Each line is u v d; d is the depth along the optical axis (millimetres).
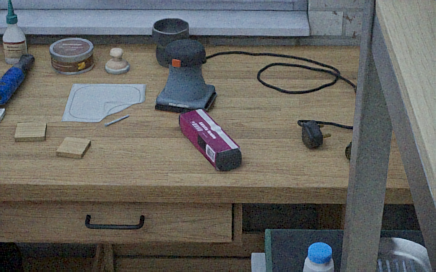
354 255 872
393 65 626
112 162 1859
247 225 2616
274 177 1814
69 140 1907
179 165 1850
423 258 1630
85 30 2264
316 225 2534
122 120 2000
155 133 1954
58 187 1801
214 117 2011
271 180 1805
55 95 2094
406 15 673
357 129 774
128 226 1857
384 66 660
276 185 1792
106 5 2337
